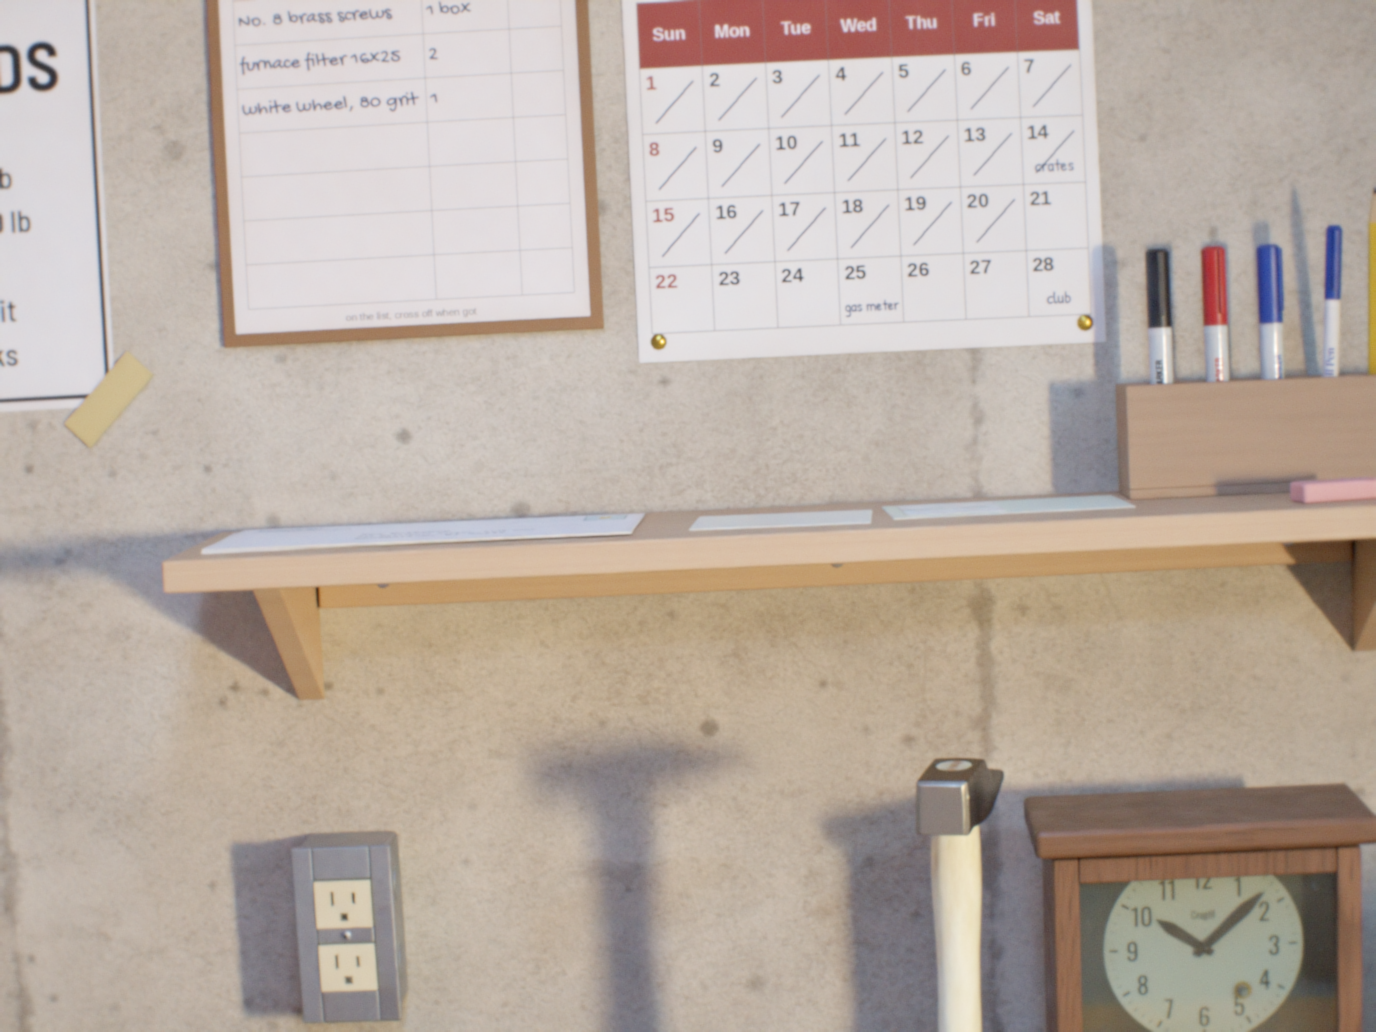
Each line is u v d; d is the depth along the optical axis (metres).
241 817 1.502
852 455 1.477
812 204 1.463
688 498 1.481
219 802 1.501
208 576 1.327
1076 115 1.456
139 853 1.505
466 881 1.503
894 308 1.468
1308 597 1.480
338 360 1.477
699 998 1.507
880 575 1.470
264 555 1.332
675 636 1.488
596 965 1.506
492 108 1.457
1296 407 1.406
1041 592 1.482
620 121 1.462
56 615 1.493
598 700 1.492
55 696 1.497
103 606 1.492
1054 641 1.485
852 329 1.469
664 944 1.505
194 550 1.378
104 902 1.508
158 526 1.487
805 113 1.459
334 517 1.485
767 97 1.458
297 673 1.460
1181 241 1.463
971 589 1.483
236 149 1.461
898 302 1.468
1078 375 1.471
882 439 1.476
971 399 1.473
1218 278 1.412
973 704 1.489
